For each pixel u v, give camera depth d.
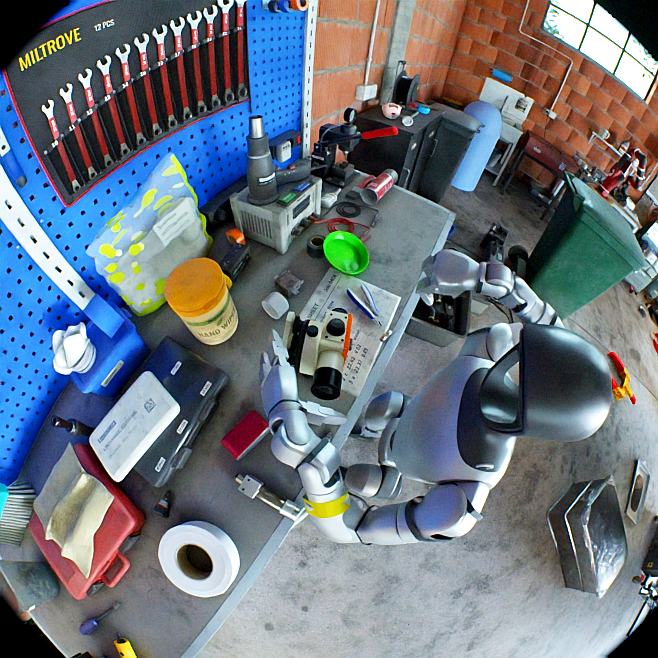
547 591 0.871
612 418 1.477
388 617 0.900
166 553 0.343
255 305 0.667
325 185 0.932
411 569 1.046
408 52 1.220
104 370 0.444
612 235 0.983
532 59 1.468
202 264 0.500
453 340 1.522
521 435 0.208
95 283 0.506
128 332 0.480
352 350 0.631
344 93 1.033
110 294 0.567
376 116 1.235
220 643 0.731
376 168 1.456
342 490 0.364
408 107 1.263
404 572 1.038
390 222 0.856
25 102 0.124
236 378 0.578
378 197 0.856
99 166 0.361
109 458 0.387
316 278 0.720
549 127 2.051
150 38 0.241
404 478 1.289
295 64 0.629
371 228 0.832
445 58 1.875
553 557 0.999
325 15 0.561
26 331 0.349
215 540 0.374
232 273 0.666
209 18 0.292
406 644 0.798
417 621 0.879
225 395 0.558
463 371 0.383
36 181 0.245
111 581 0.290
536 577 0.945
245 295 0.679
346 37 0.735
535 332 0.204
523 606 0.846
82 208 0.380
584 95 1.391
